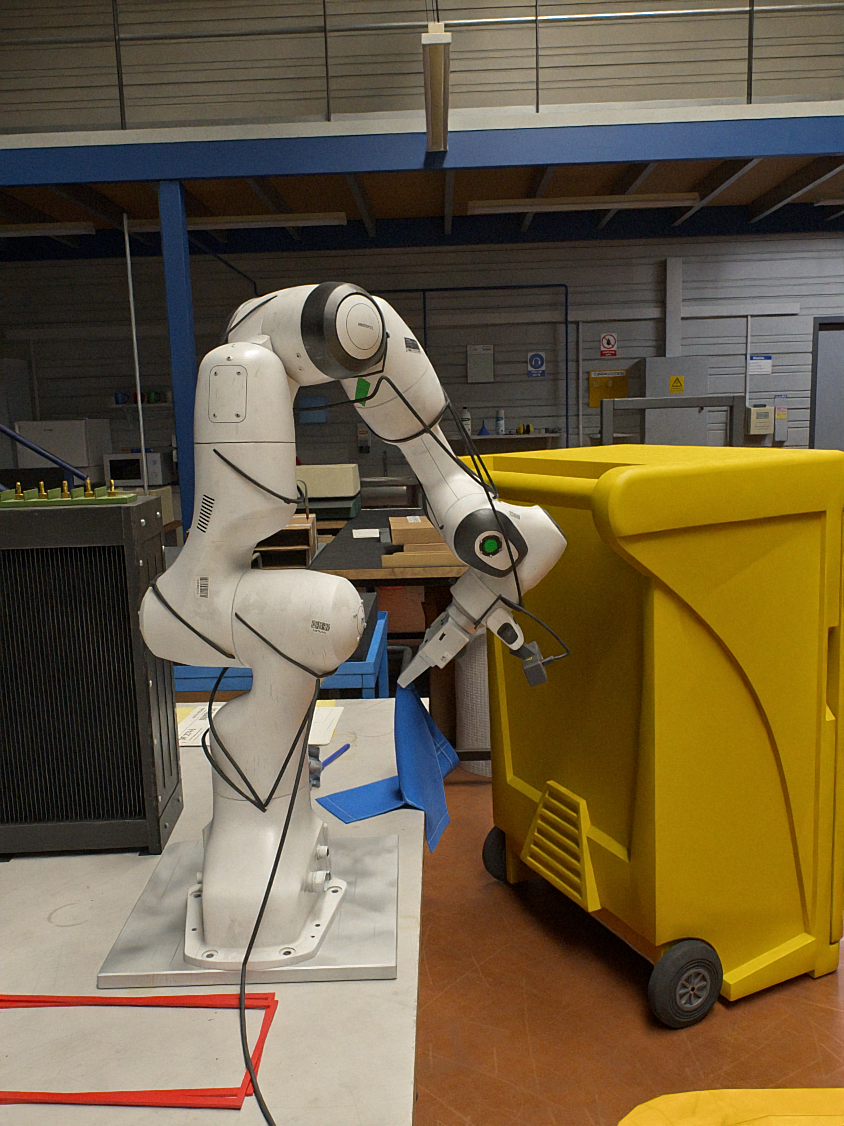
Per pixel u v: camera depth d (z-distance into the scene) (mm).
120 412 8019
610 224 7595
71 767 1265
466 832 3265
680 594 2039
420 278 7770
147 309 7868
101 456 7765
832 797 2302
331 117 5391
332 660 1025
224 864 1022
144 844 1273
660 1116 617
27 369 7954
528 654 1399
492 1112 1959
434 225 7632
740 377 7830
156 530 1311
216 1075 843
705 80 7468
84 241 7725
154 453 7604
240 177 5310
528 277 7746
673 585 2027
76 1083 838
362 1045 877
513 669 2666
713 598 2079
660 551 2000
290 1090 821
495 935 2619
